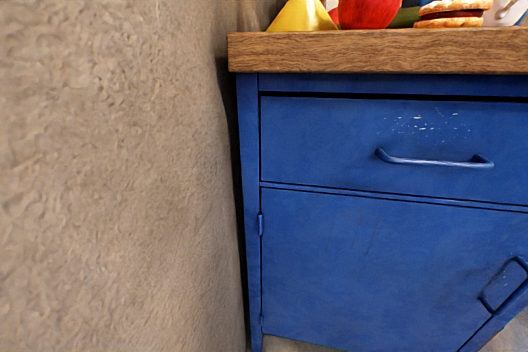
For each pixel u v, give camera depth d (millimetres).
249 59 258
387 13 241
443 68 227
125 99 145
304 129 313
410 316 472
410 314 468
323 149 322
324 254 428
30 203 99
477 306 422
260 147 356
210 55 262
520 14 282
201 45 238
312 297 504
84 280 128
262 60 256
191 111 230
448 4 241
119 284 155
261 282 536
